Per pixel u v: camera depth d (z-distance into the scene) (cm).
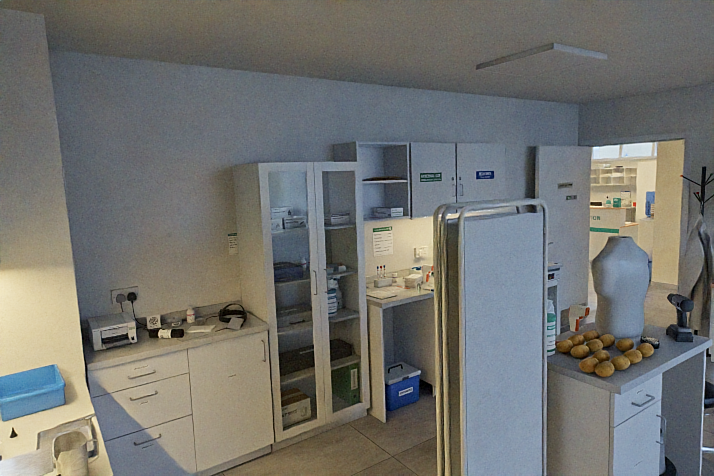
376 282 383.0
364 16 224.8
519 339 200.1
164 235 304.0
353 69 332.5
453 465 195.9
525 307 200.7
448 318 188.2
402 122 407.5
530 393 207.5
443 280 184.3
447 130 438.6
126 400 254.5
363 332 344.7
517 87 427.9
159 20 221.5
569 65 332.1
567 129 546.1
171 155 302.6
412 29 247.3
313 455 309.8
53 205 218.0
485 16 231.7
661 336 250.6
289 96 345.7
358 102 380.2
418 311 389.0
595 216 890.1
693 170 467.3
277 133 342.6
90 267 282.0
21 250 212.6
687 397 256.2
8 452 163.4
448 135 439.8
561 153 514.2
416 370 376.6
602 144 535.3
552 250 518.4
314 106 357.9
